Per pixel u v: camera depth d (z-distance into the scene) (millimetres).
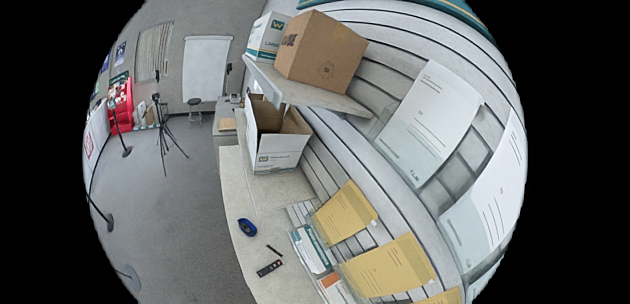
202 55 1772
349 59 315
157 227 857
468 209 122
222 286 821
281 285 568
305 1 505
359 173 442
